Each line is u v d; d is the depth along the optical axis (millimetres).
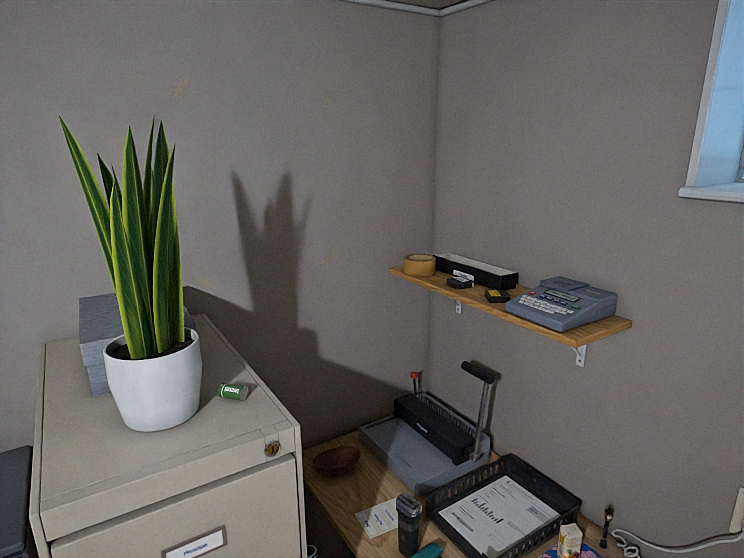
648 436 1165
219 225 1321
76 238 1146
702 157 985
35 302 1133
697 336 1035
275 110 1328
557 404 1383
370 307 1670
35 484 672
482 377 1405
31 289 1122
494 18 1357
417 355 1849
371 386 1760
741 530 993
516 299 1204
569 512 1281
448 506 1380
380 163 1551
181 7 1148
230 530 780
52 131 1072
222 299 1377
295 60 1324
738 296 959
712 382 1024
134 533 692
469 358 1676
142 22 1113
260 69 1280
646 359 1139
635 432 1192
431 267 1522
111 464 712
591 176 1184
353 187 1519
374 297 1669
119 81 1117
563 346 1334
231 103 1261
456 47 1497
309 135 1399
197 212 1282
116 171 1157
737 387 986
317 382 1626
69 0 1033
